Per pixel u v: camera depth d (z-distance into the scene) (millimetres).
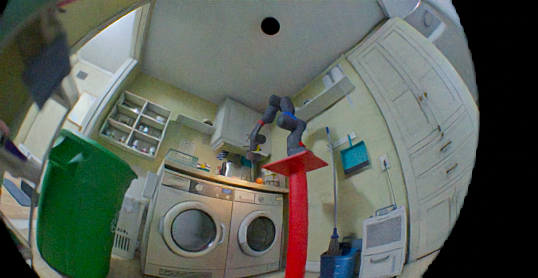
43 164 223
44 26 115
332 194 1067
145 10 1162
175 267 672
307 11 1176
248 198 1205
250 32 1480
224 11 1317
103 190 484
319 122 1550
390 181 627
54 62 176
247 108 2300
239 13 1321
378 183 723
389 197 583
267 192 1508
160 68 1968
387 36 863
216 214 1003
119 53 1754
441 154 262
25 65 176
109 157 548
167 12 1331
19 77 165
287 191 1468
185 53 1761
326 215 1010
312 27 1301
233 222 1064
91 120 1081
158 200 893
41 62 135
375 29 990
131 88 1822
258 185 1337
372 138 917
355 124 1123
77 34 470
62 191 326
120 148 1408
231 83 2088
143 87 1931
